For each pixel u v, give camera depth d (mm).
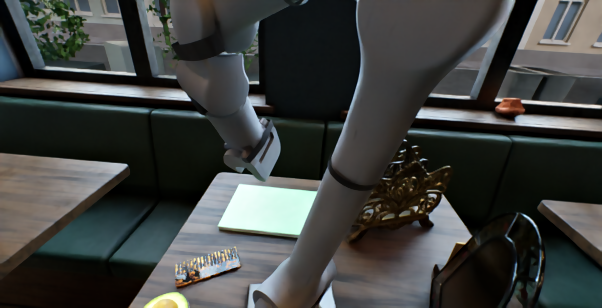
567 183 963
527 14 945
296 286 304
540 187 975
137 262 829
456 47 115
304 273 289
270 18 883
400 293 471
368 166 189
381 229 575
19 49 1153
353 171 195
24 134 1050
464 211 1028
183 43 267
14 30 1115
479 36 112
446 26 114
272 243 560
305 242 267
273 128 447
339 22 873
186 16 243
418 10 117
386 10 127
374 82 149
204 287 462
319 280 315
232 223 593
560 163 941
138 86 1165
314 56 931
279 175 1032
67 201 645
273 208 647
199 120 982
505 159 951
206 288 460
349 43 901
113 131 1019
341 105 1009
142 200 1094
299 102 1017
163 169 1058
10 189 674
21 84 1096
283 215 626
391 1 124
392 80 141
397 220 583
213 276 482
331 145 978
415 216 599
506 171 967
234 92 305
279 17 879
